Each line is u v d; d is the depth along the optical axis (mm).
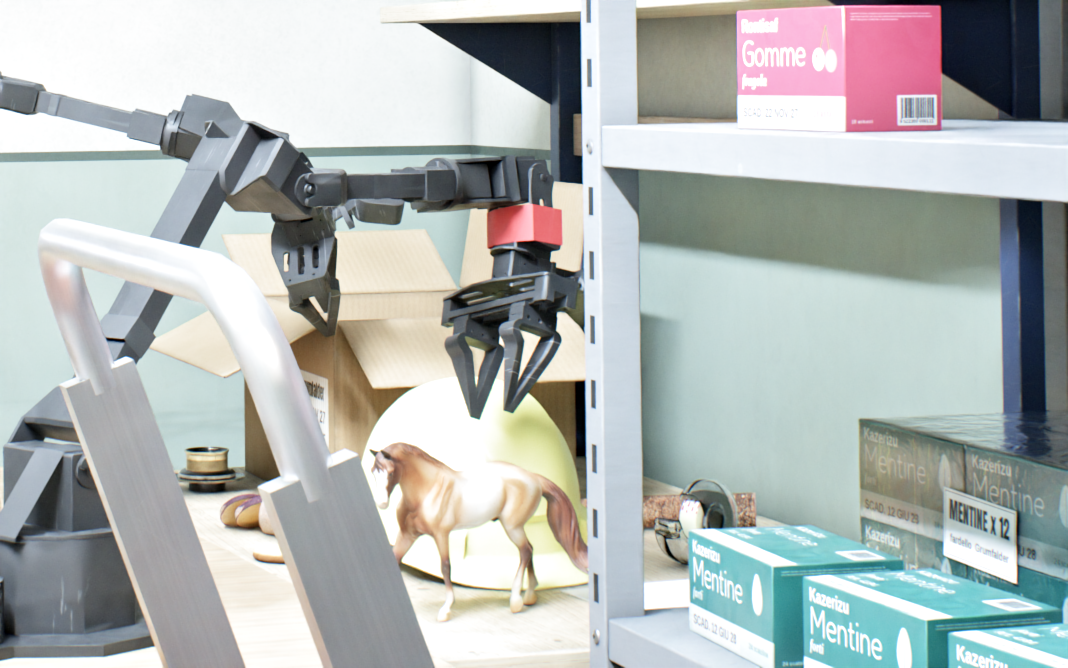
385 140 3792
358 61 3785
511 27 3424
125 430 1533
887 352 2708
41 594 2130
